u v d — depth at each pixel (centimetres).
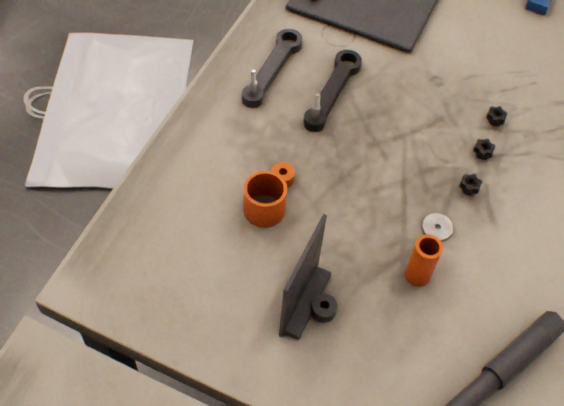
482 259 100.8
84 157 209.2
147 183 105.2
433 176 108.0
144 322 93.6
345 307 96.1
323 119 110.8
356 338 93.8
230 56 119.2
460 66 120.4
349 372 91.3
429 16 126.6
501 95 117.4
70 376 89.2
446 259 100.6
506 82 119.0
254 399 88.9
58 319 95.7
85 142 212.4
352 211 104.1
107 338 92.5
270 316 94.9
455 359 92.7
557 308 97.2
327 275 97.3
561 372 92.2
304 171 107.5
